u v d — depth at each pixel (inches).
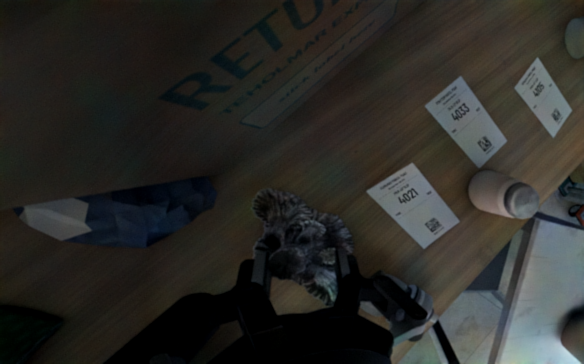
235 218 8.30
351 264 8.08
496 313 58.50
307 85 7.51
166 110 3.72
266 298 5.88
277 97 6.47
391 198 10.93
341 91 9.02
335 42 6.56
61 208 5.48
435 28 10.19
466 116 11.87
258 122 6.90
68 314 6.79
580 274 19.74
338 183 9.71
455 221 12.98
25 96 2.15
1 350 5.98
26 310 6.36
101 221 5.94
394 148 10.51
